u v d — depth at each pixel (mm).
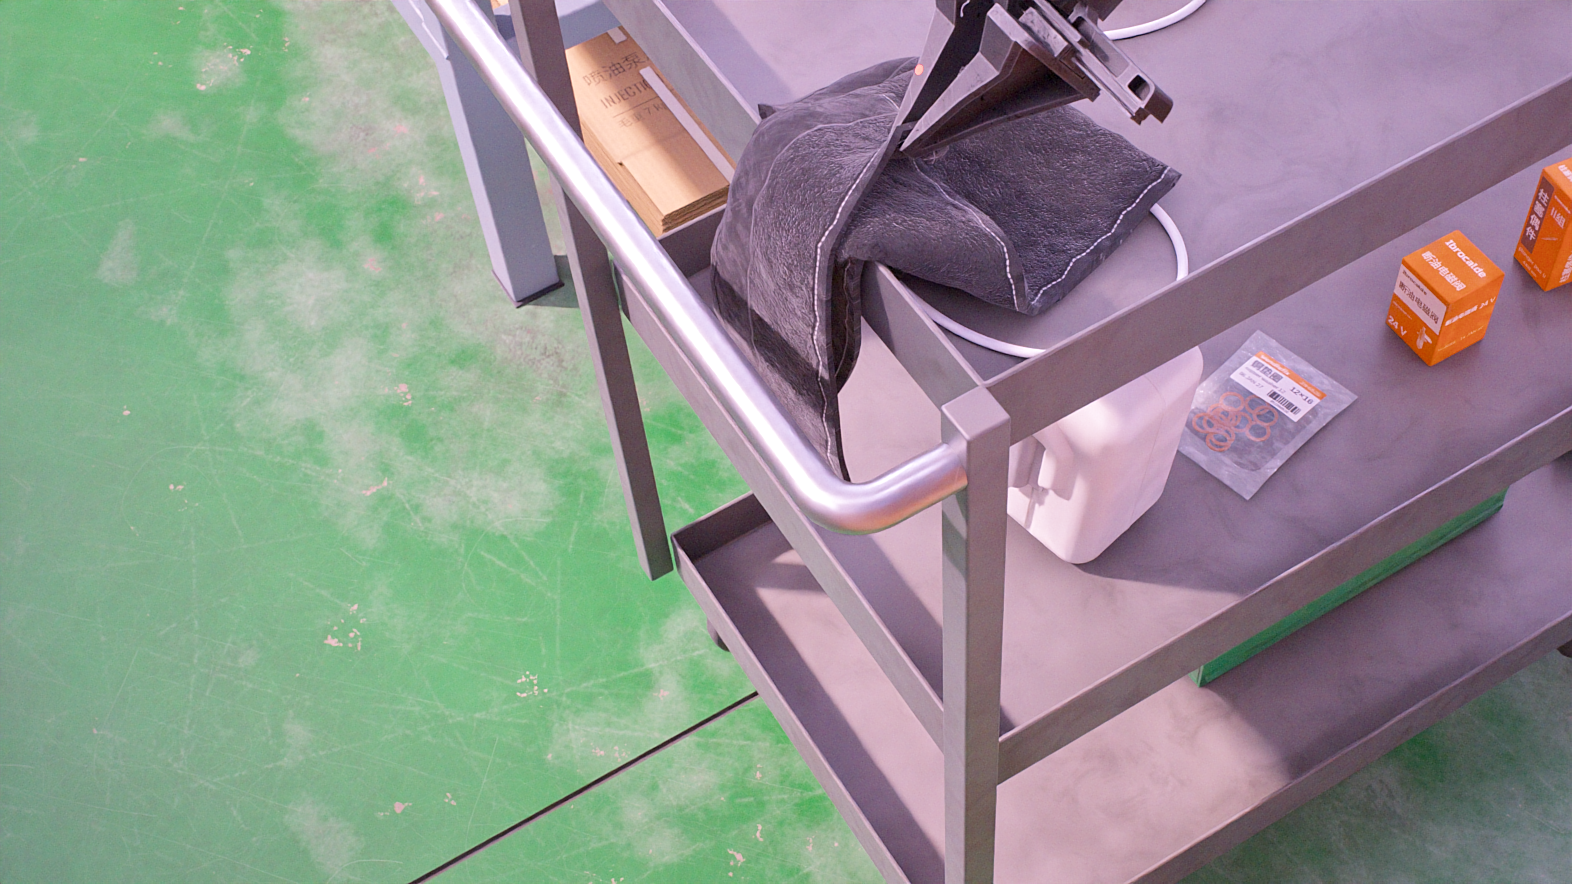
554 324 1991
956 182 955
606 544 1836
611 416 1487
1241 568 1236
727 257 948
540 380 1952
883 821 1521
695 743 1712
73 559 1873
